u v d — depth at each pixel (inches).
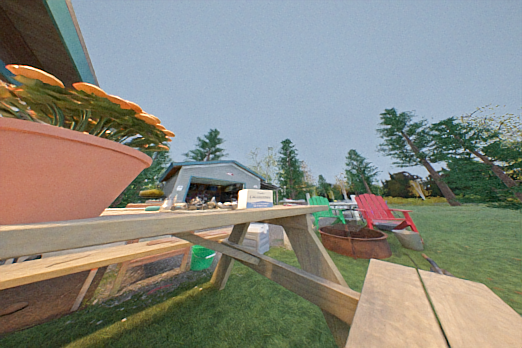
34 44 36.84
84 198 7.38
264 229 60.52
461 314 10.67
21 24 32.78
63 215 6.75
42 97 6.85
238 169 242.33
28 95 6.63
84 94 8.17
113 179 8.57
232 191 316.12
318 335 21.31
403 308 11.37
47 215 6.31
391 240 71.87
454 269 40.70
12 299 31.10
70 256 24.85
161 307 27.78
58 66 42.44
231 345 20.05
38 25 32.74
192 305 28.17
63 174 6.68
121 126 10.73
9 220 5.55
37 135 6.26
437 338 8.85
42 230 5.07
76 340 21.25
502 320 10.07
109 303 29.22
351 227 63.78
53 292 33.37
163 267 45.67
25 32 34.31
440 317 10.43
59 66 42.41
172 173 216.36
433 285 14.36
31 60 39.35
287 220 23.74
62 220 6.74
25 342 21.09
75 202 7.08
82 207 7.37
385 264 19.33
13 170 5.73
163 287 34.54
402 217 170.22
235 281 36.60
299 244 22.03
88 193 7.50
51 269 19.78
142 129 9.72
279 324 23.37
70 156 6.88
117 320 24.83
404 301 12.16
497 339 8.72
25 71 6.15
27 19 31.78
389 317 10.52
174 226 8.08
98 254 25.75
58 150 6.61
